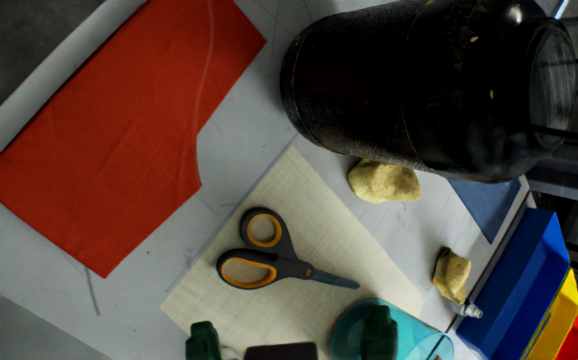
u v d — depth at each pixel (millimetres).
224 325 422
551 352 893
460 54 218
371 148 317
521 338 770
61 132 301
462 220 624
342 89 305
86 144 312
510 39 215
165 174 354
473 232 649
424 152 264
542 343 920
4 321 376
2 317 374
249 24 374
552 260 831
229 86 376
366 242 513
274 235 436
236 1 367
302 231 455
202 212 388
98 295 346
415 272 582
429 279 605
